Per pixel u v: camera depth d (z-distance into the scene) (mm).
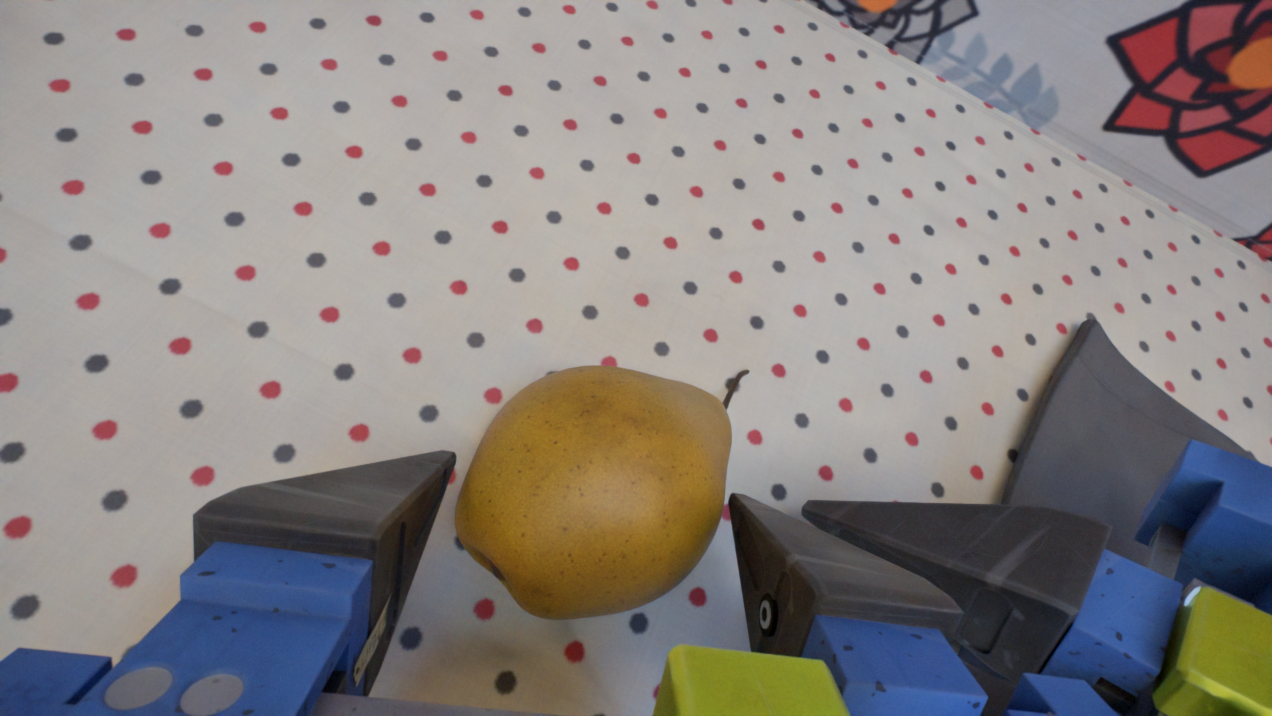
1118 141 301
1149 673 112
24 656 82
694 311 223
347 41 228
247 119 207
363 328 191
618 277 220
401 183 212
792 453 212
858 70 295
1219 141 284
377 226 204
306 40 224
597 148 239
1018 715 88
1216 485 142
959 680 92
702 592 187
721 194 246
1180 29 254
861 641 97
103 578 152
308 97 216
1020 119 311
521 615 172
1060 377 240
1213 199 307
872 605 101
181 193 192
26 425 160
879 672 91
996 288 265
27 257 174
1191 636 110
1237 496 137
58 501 155
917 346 242
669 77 263
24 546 150
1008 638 131
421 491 118
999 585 125
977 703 91
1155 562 146
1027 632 127
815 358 228
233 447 170
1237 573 141
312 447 175
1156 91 277
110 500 158
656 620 181
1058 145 313
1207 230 318
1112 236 297
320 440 176
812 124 274
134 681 71
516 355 200
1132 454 232
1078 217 296
